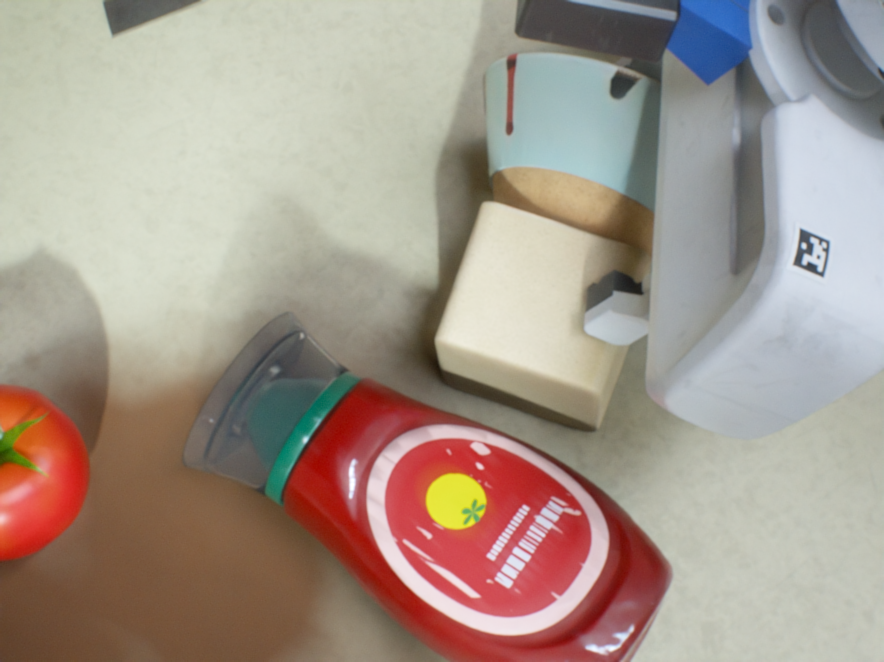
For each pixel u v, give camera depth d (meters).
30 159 0.768
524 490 0.668
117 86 0.782
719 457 0.717
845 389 0.575
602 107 0.677
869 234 0.563
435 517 0.660
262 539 0.703
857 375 0.570
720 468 0.715
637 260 0.676
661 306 0.602
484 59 0.788
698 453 0.717
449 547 0.656
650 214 0.689
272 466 0.677
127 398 0.725
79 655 0.684
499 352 0.670
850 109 0.592
